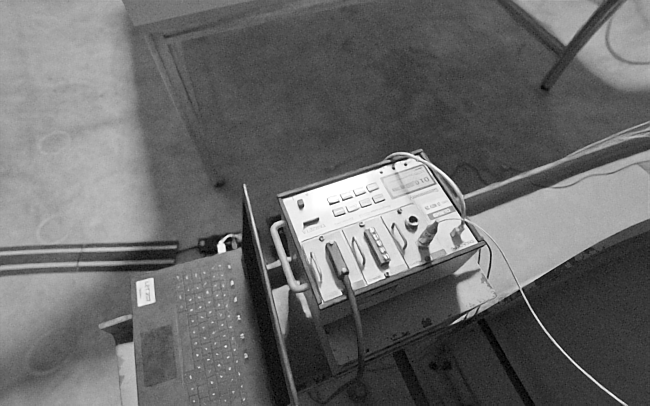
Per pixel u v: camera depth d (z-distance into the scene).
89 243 1.407
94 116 1.758
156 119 1.748
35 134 1.694
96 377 1.164
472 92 1.875
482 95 1.865
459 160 1.644
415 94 1.860
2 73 1.893
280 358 0.452
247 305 0.694
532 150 1.682
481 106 1.823
